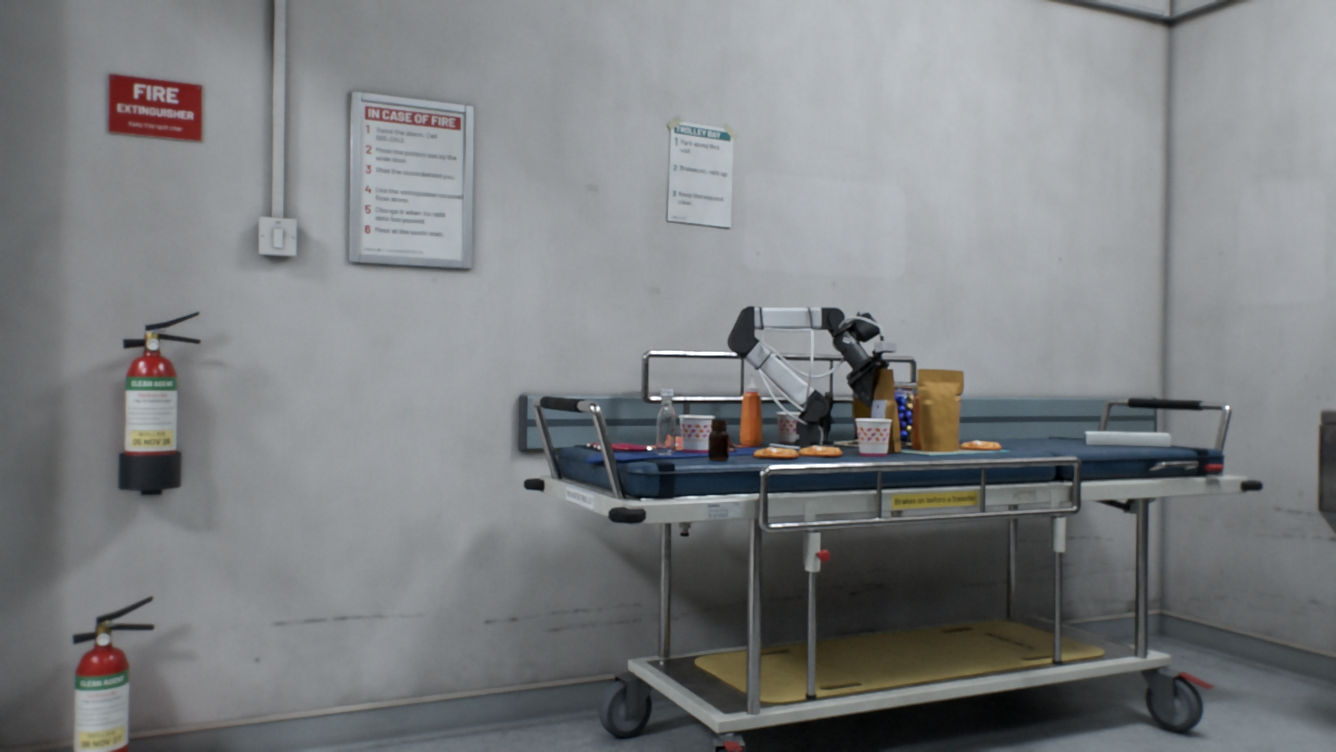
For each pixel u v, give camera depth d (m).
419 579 2.705
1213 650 3.670
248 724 2.529
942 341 3.432
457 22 2.738
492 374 2.784
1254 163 3.554
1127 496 2.743
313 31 2.585
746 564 3.121
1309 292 3.373
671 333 3.009
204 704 2.490
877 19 3.311
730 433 3.070
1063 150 3.653
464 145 2.739
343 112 2.616
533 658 2.838
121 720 2.287
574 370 2.883
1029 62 3.583
